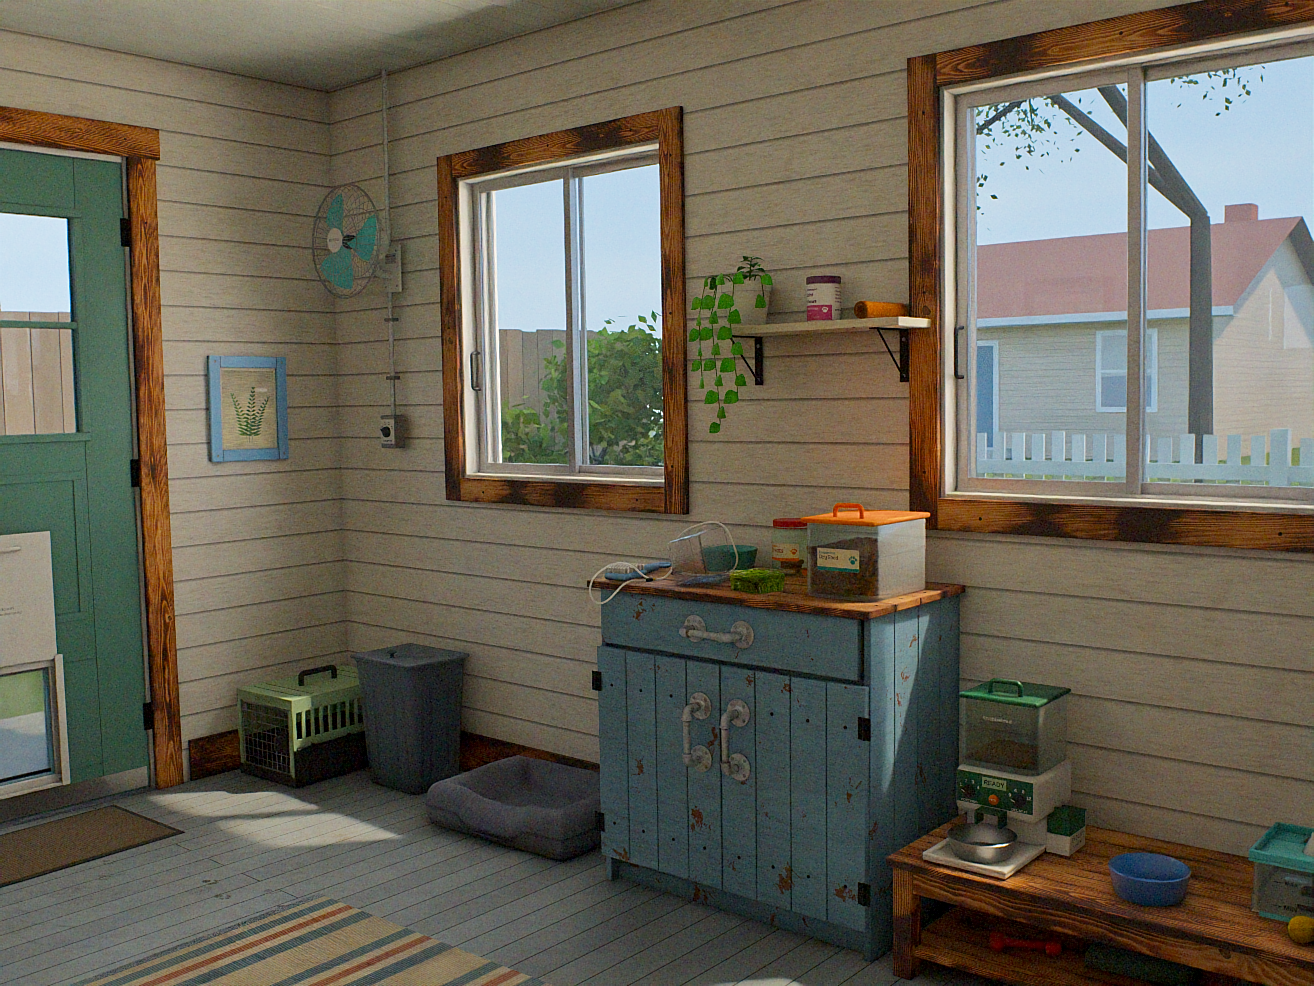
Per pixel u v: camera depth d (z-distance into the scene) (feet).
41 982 8.908
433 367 13.935
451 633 14.053
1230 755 8.678
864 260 10.309
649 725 10.261
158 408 13.298
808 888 9.338
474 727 13.911
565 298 12.794
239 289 14.050
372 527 14.860
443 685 13.310
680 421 11.614
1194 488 8.971
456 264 13.522
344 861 11.302
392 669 13.133
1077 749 9.408
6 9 11.431
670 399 11.674
